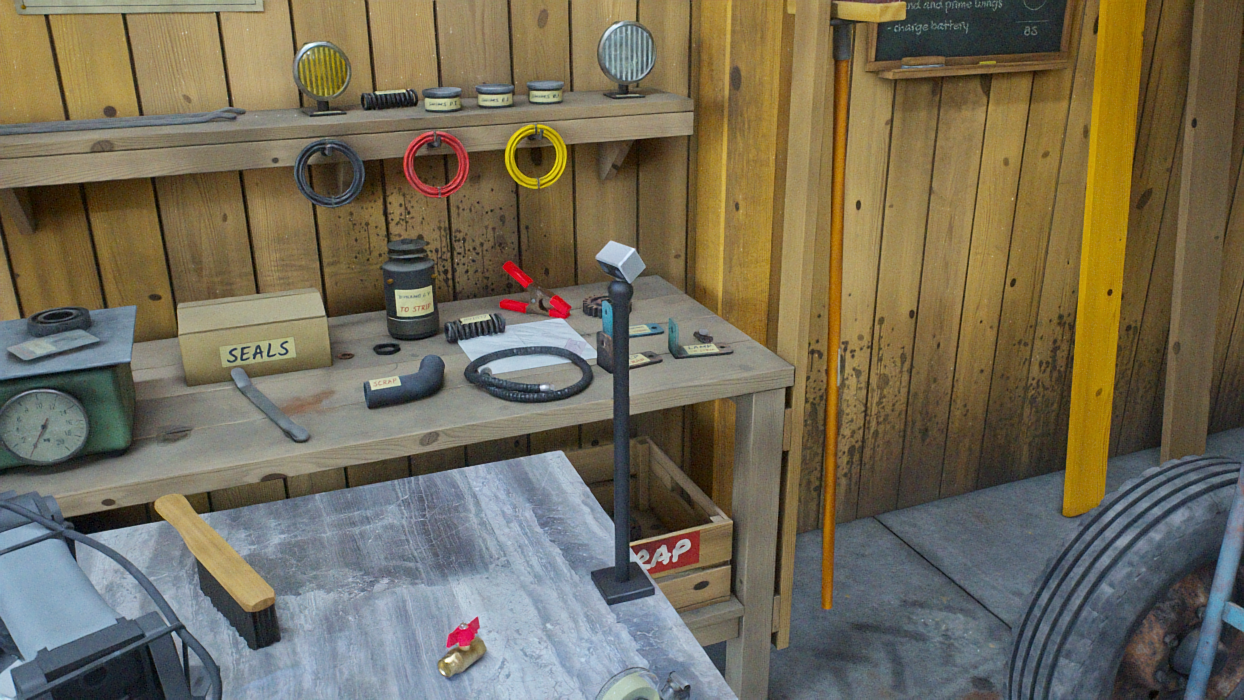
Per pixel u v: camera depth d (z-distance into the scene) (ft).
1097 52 8.841
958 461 10.238
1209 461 6.097
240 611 3.622
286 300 6.329
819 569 9.177
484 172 7.351
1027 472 10.680
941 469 10.176
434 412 5.705
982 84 8.767
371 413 5.698
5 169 5.556
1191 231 9.762
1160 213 10.136
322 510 4.511
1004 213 9.359
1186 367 10.125
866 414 9.543
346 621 3.762
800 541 9.612
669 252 8.154
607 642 3.639
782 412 6.396
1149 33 9.288
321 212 7.005
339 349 6.618
